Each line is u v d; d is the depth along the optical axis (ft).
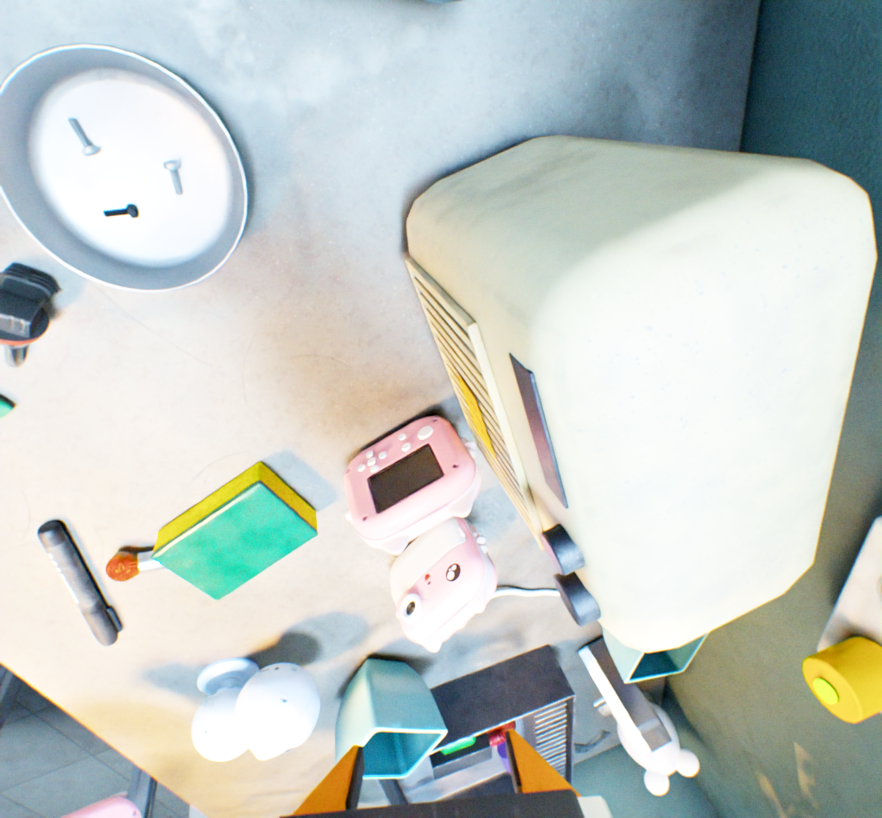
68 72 0.782
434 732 1.693
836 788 1.646
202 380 1.119
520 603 1.917
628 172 0.619
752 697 1.947
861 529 1.239
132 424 1.126
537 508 0.891
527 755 0.627
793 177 0.480
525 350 0.535
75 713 1.544
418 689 1.749
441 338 0.984
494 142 1.036
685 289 0.454
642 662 1.947
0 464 1.088
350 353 1.187
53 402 1.053
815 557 1.410
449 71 0.948
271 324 1.099
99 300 0.979
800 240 0.459
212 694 1.538
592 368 0.478
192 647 1.540
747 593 0.754
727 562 0.689
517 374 0.584
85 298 0.971
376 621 1.727
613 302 0.459
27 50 0.775
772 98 1.102
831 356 0.527
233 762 1.921
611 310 0.459
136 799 3.323
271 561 1.304
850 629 1.167
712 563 0.679
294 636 1.647
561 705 2.033
